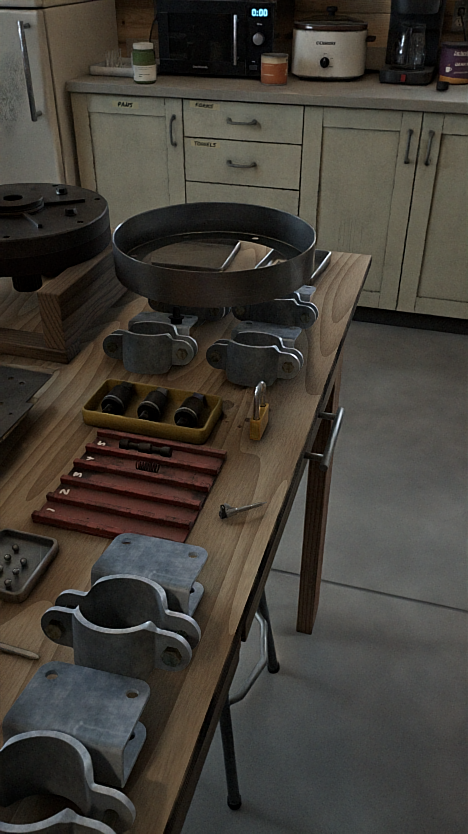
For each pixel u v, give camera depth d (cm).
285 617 171.8
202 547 65.3
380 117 253.1
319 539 150.3
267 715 150.0
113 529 65.7
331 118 258.0
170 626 53.2
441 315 286.1
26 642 56.4
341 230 279.9
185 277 83.1
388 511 203.7
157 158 285.7
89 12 291.4
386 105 248.1
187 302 84.8
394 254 278.2
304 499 208.1
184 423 78.5
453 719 149.3
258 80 277.7
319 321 104.1
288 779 138.6
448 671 159.1
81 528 66.5
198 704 51.9
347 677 157.8
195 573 56.9
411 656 162.4
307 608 162.8
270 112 262.9
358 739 145.5
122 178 294.6
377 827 131.1
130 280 88.0
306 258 88.6
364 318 303.9
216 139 274.1
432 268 277.7
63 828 39.4
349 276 118.0
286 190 276.8
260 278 84.1
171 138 274.4
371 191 268.6
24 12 257.8
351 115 255.5
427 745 144.5
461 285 278.0
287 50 291.9
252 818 132.4
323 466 91.0
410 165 258.8
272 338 89.3
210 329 101.9
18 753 44.2
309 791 136.6
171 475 73.5
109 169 294.1
